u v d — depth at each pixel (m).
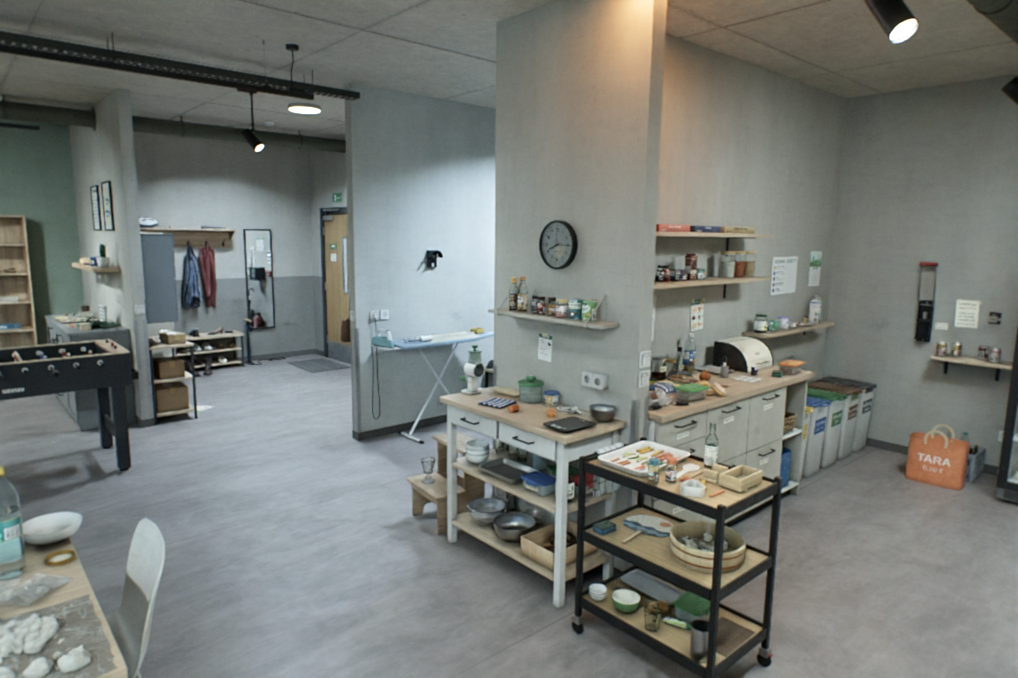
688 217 4.256
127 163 5.653
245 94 5.734
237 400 7.007
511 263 3.808
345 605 3.162
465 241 6.189
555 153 3.462
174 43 4.208
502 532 3.460
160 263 5.938
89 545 3.734
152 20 3.756
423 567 3.533
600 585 2.970
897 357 5.479
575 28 3.279
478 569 3.519
